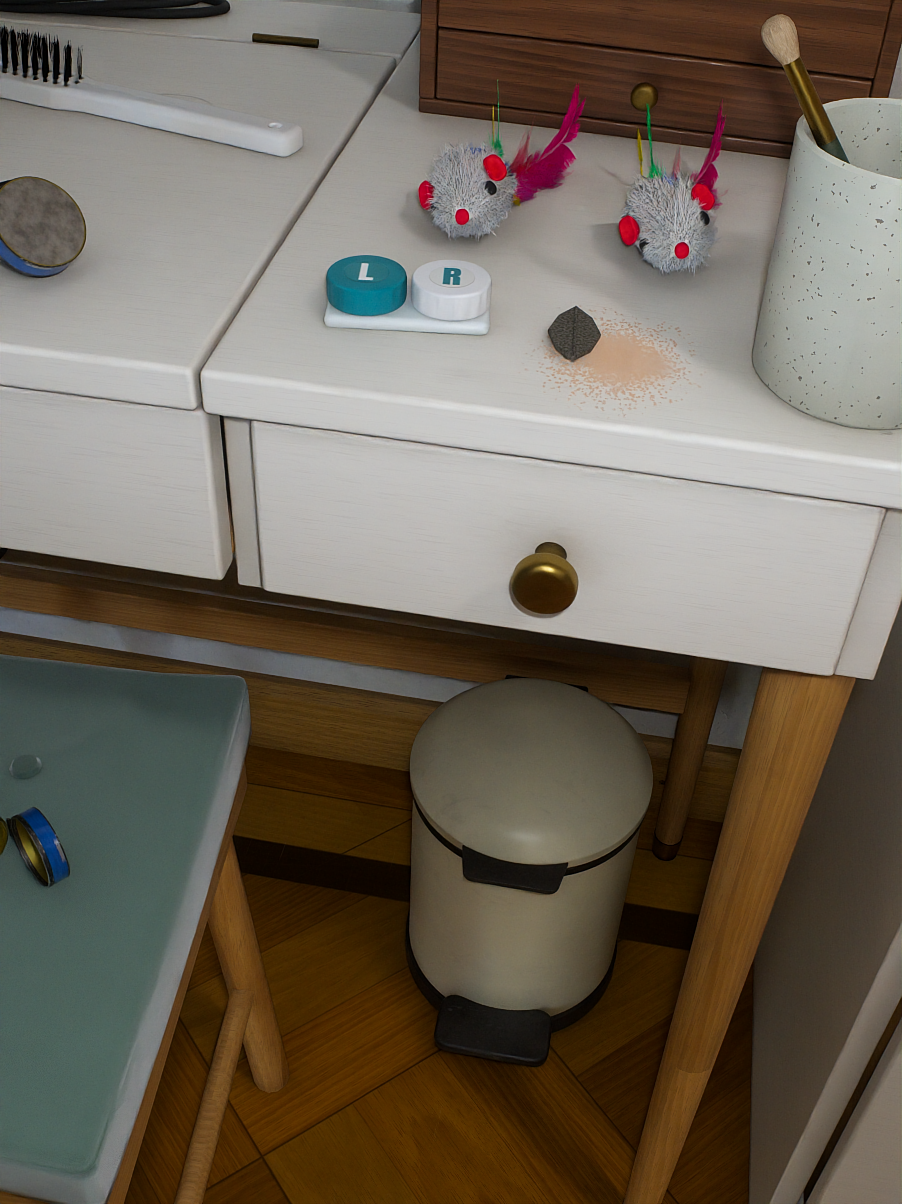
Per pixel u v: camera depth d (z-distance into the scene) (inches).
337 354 19.79
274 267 21.83
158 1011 24.74
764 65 25.36
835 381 18.34
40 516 22.01
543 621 21.52
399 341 20.16
